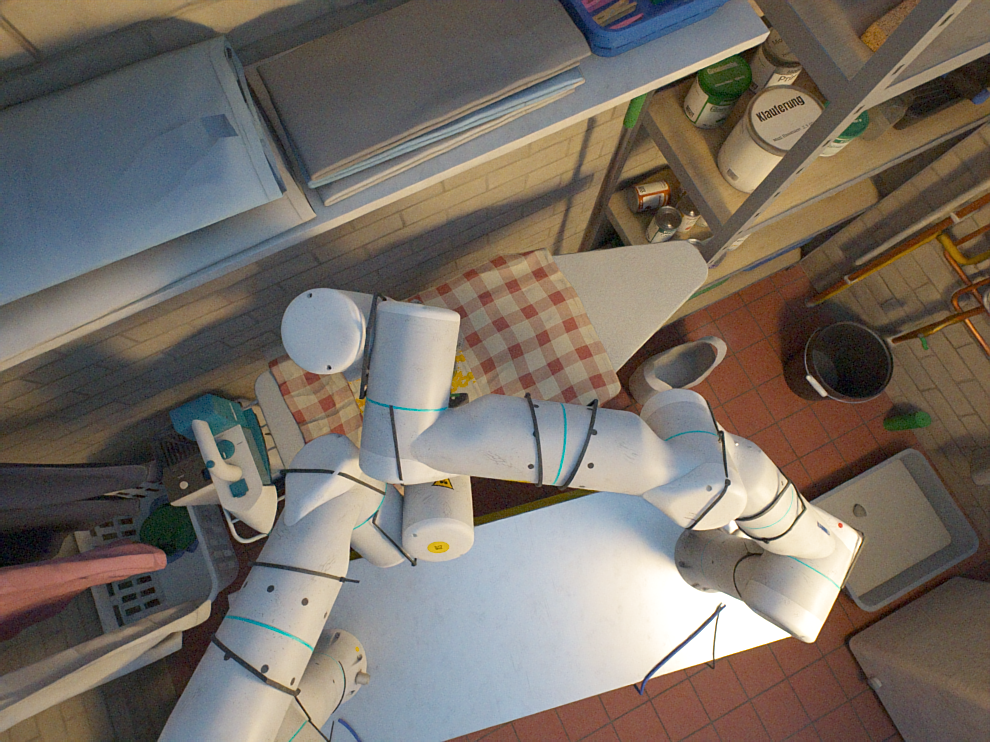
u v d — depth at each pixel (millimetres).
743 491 636
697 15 720
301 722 848
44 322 606
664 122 1229
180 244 623
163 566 1009
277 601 567
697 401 738
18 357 633
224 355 1480
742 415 2025
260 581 581
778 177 949
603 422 637
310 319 586
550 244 1851
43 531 1085
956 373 1733
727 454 672
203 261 633
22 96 631
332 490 644
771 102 1068
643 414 770
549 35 663
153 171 561
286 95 639
